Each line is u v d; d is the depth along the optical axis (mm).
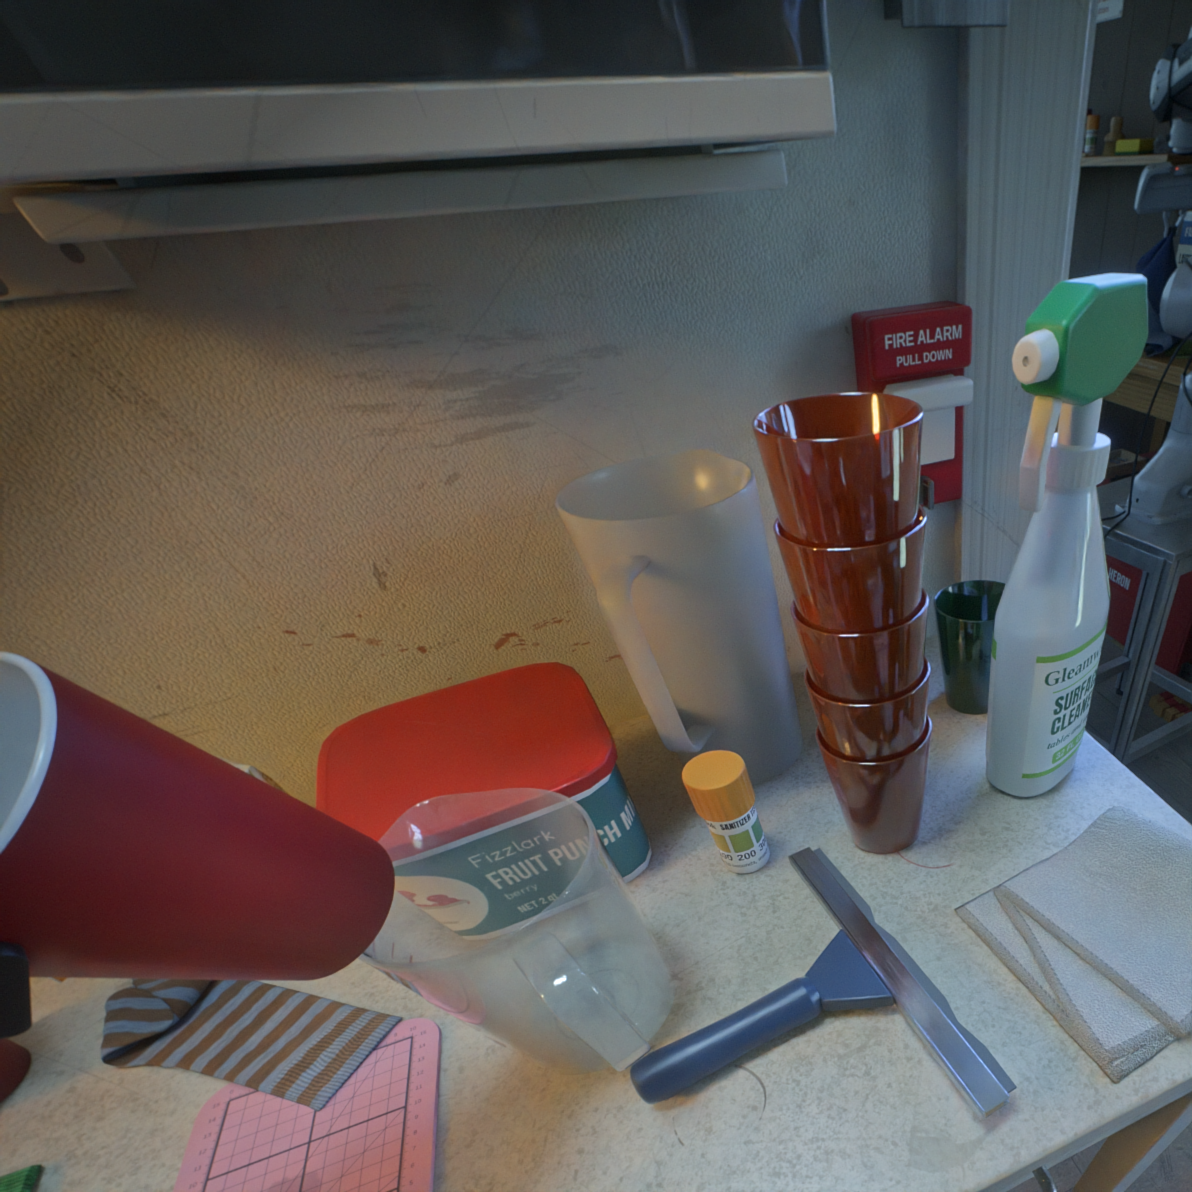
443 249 357
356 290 355
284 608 438
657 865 471
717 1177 325
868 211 422
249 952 202
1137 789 504
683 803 516
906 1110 343
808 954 413
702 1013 388
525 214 361
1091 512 358
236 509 395
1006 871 453
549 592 500
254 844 193
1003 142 415
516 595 492
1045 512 360
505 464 434
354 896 226
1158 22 1858
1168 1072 351
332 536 423
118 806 161
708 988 399
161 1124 356
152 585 403
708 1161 330
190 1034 390
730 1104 350
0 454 343
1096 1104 341
